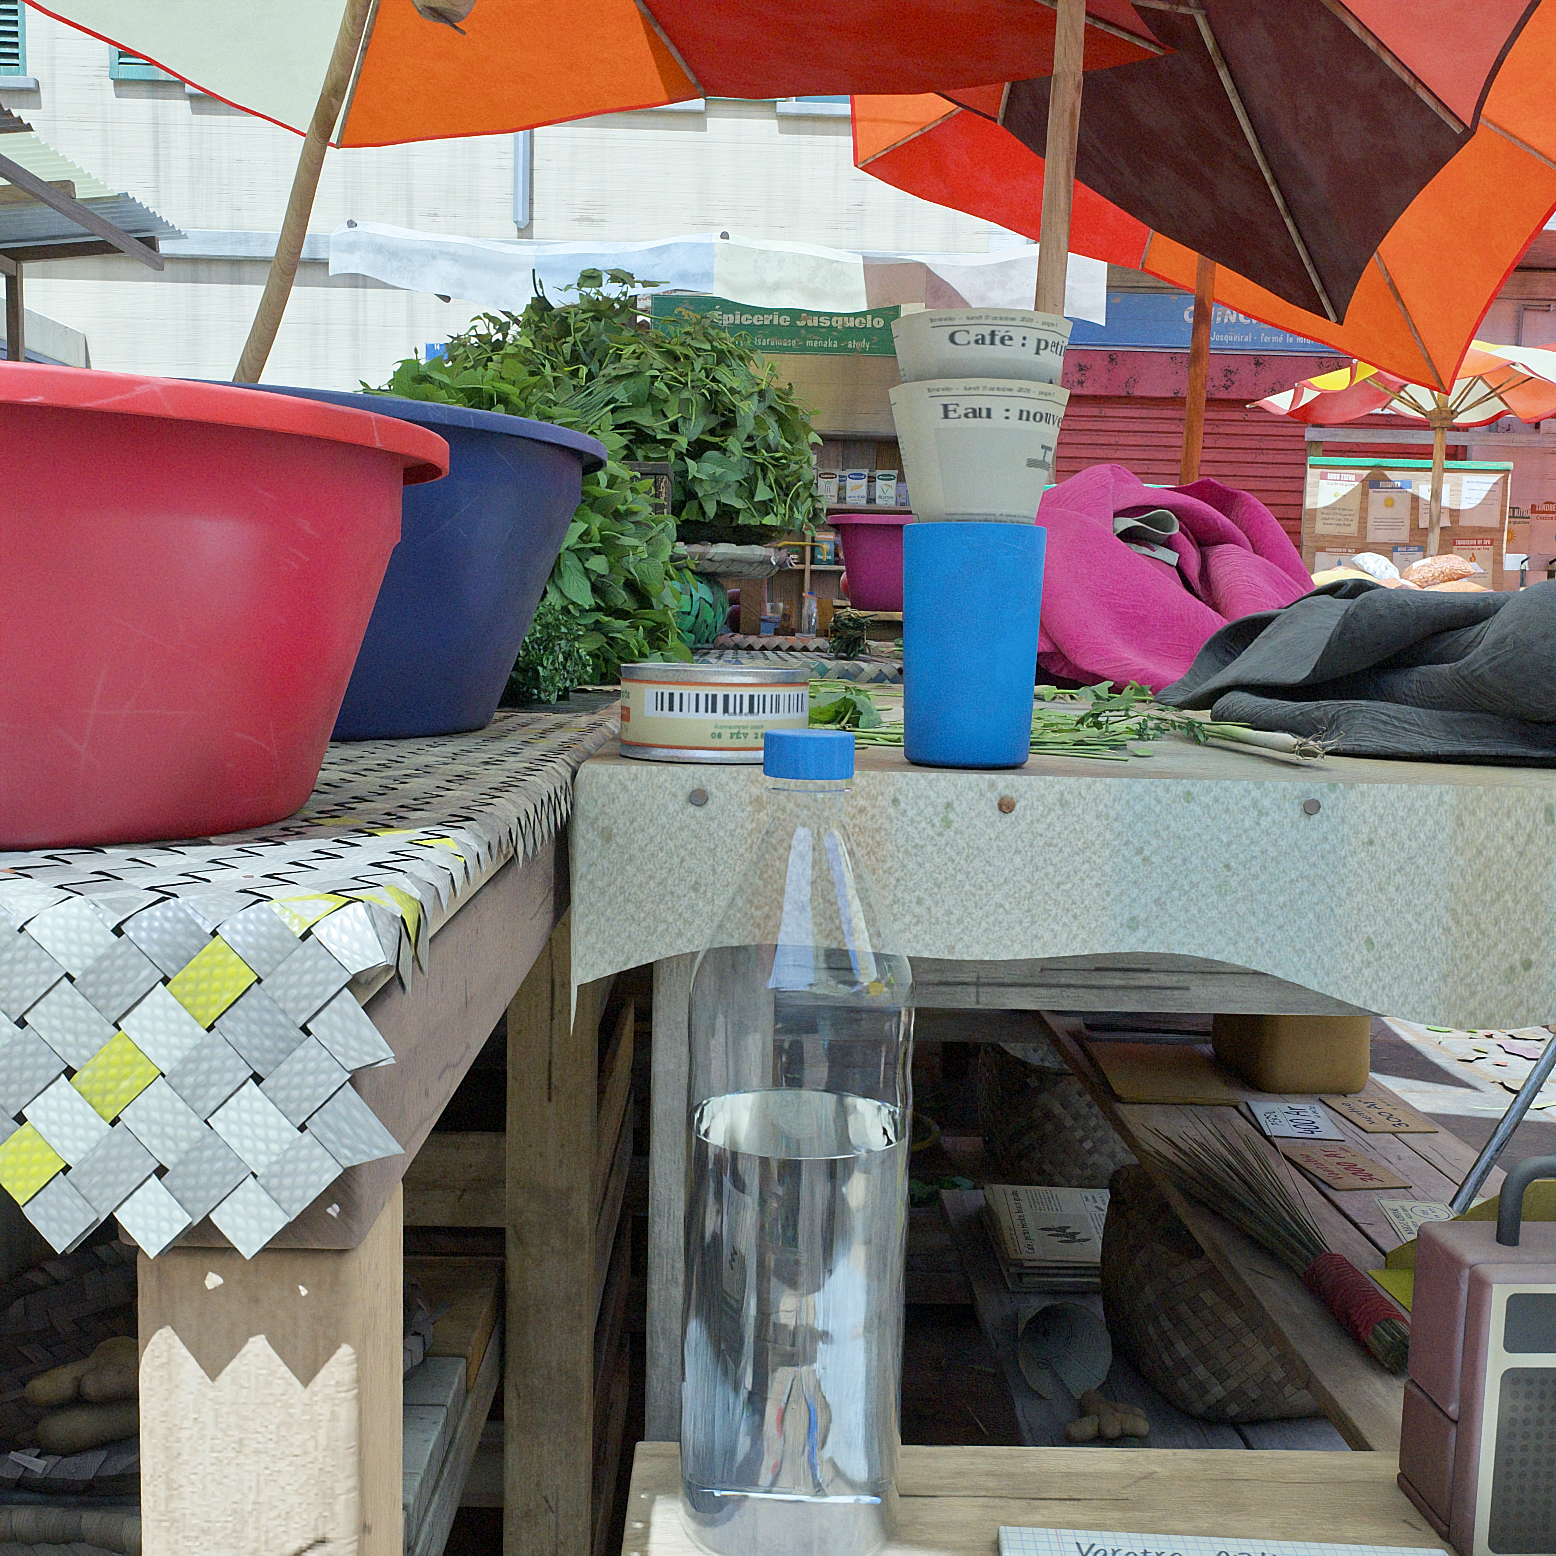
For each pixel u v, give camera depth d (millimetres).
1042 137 3756
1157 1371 1243
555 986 872
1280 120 3221
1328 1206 1086
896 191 8297
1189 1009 717
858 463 8409
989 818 656
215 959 314
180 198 8227
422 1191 1168
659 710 672
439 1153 1165
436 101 3820
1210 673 1062
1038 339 652
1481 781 683
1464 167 3811
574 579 1310
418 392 1354
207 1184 314
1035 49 3308
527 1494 902
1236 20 3095
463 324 8323
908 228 8318
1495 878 662
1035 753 740
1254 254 3649
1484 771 735
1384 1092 1364
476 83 3713
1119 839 658
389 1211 364
